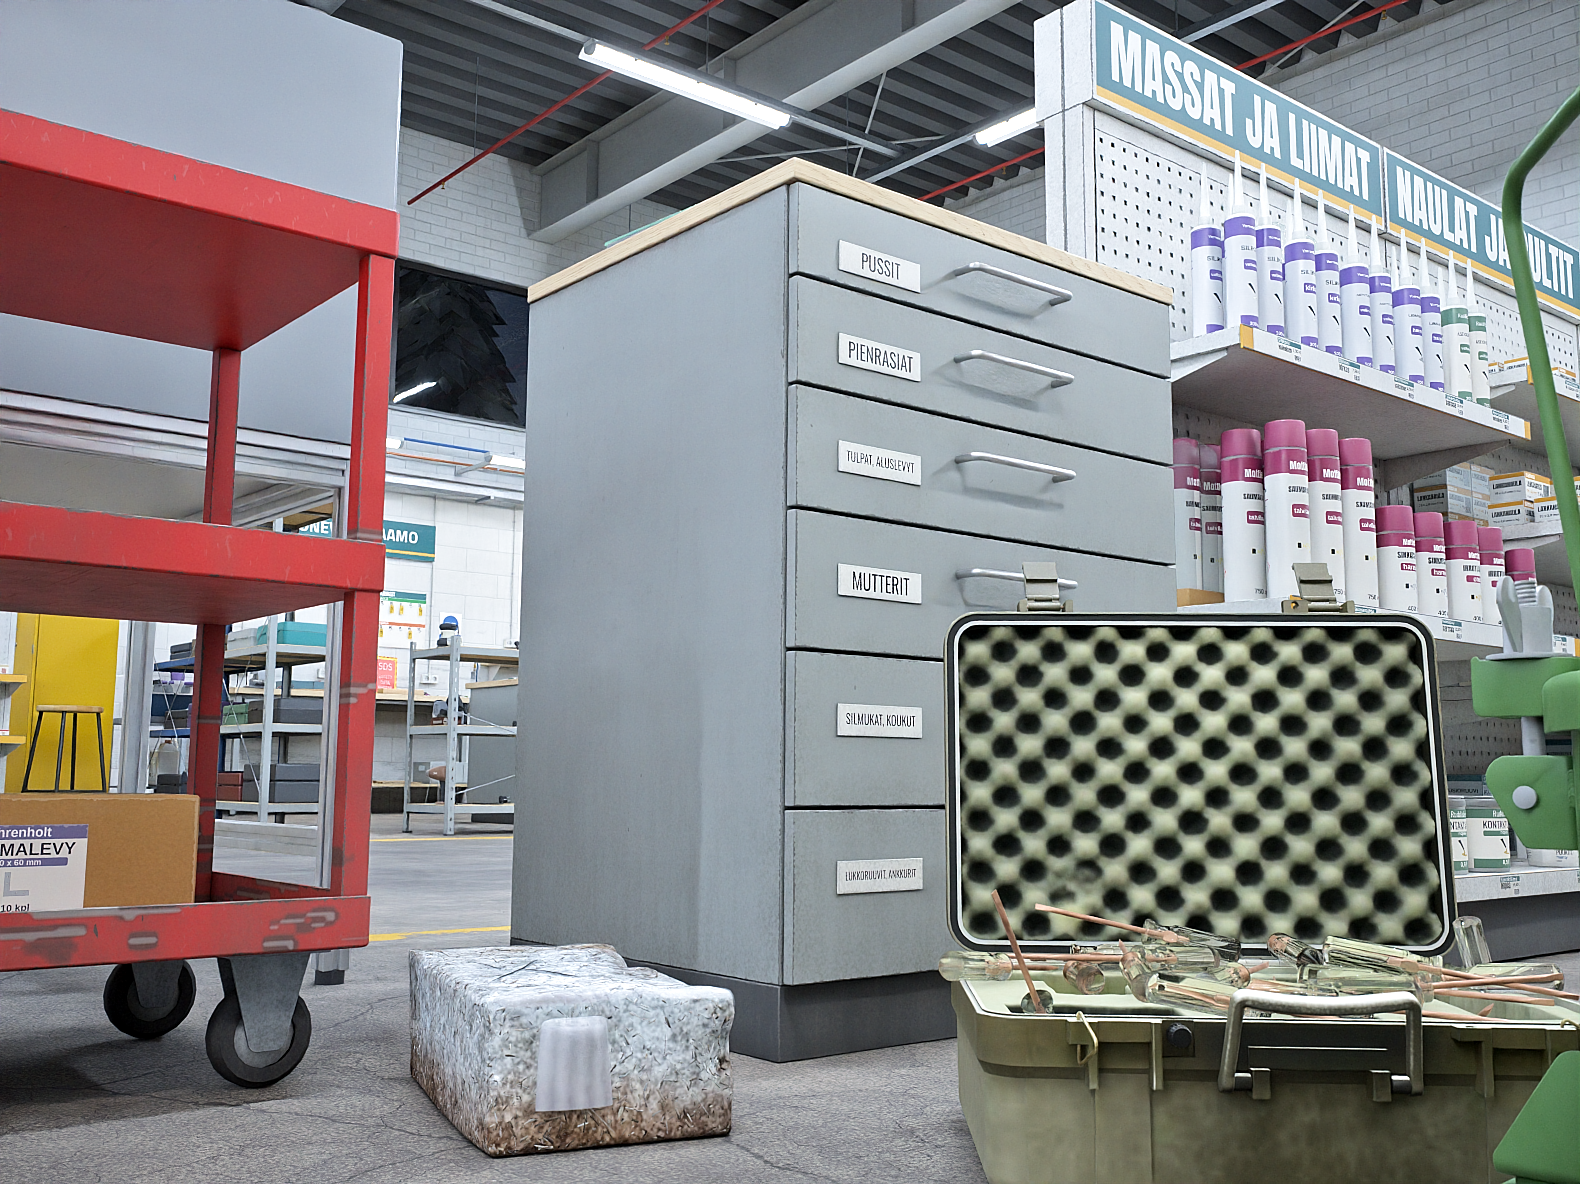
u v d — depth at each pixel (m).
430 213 12.670
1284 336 2.674
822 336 1.694
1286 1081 1.036
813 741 1.628
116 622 8.654
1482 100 10.083
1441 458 3.110
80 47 2.012
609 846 1.865
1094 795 1.405
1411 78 10.498
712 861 1.698
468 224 12.893
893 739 1.704
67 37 2.002
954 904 1.384
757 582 1.680
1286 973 1.337
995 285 1.892
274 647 7.523
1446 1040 1.031
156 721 9.108
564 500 2.025
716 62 11.242
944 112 12.305
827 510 1.677
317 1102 1.374
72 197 1.387
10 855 1.389
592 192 12.585
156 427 2.037
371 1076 1.494
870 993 1.669
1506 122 9.941
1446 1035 1.031
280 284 1.628
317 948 1.420
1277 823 1.387
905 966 1.682
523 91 11.937
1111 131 2.703
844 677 1.666
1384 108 10.639
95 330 1.990
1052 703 1.439
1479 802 2.559
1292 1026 1.037
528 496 2.103
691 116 11.615
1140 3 10.485
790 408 1.666
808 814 1.614
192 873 1.498
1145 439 2.061
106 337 1.999
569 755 1.957
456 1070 1.267
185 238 1.490
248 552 1.413
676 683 1.784
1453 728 3.293
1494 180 9.969
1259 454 2.444
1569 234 9.556
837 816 1.639
